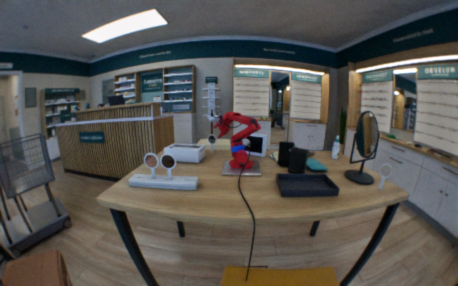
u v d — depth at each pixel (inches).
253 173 25.39
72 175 76.86
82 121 67.45
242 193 20.13
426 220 29.76
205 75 137.89
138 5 63.99
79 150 72.23
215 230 49.93
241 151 27.59
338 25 78.15
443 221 19.20
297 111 139.60
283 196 18.88
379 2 37.21
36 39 44.76
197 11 82.58
